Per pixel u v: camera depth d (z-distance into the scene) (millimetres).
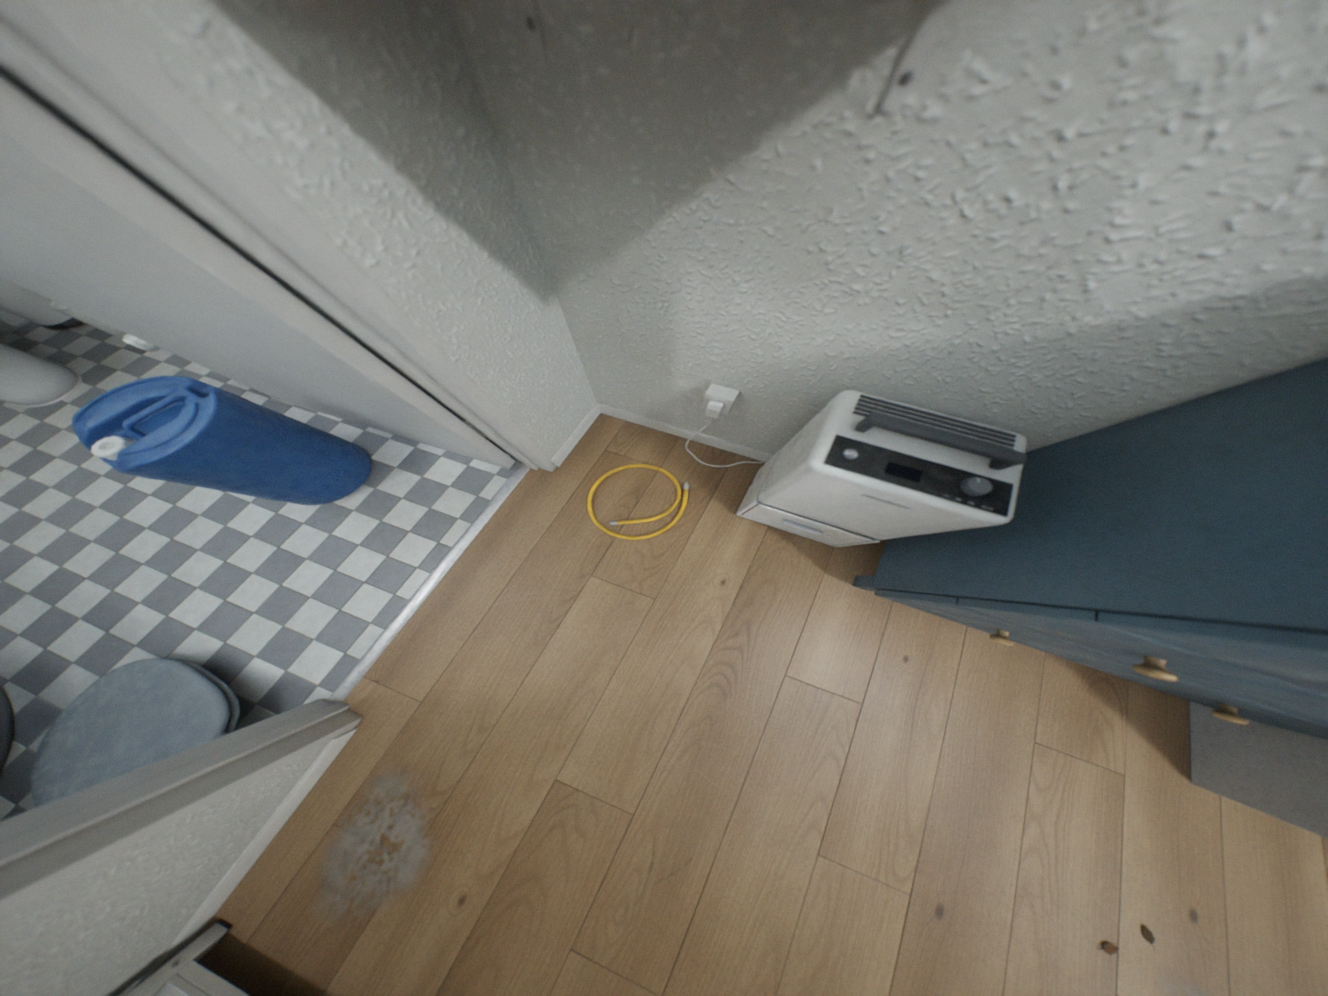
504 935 631
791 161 324
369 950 624
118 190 269
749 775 723
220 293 375
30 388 1039
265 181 261
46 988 431
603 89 320
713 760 733
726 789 714
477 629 833
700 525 935
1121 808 702
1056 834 686
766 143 318
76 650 815
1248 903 648
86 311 688
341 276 331
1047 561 457
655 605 855
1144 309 342
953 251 350
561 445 962
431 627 835
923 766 729
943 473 469
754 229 395
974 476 467
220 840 568
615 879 661
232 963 618
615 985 607
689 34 270
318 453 835
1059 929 634
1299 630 264
